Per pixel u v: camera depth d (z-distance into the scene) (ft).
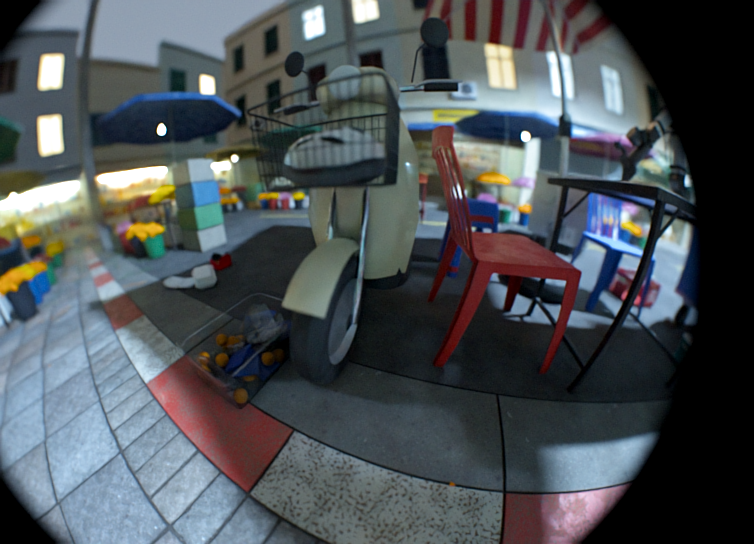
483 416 1.368
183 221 7.092
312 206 2.471
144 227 6.472
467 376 1.856
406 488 0.981
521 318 2.506
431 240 6.778
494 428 1.217
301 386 2.058
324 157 1.169
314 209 2.420
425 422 1.490
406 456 1.231
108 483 0.725
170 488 0.910
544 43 2.007
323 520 0.833
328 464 1.257
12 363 1.307
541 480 0.605
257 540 0.675
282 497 0.998
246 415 1.704
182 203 6.825
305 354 1.470
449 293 3.541
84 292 4.328
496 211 3.366
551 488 0.496
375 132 1.737
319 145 1.235
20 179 5.508
